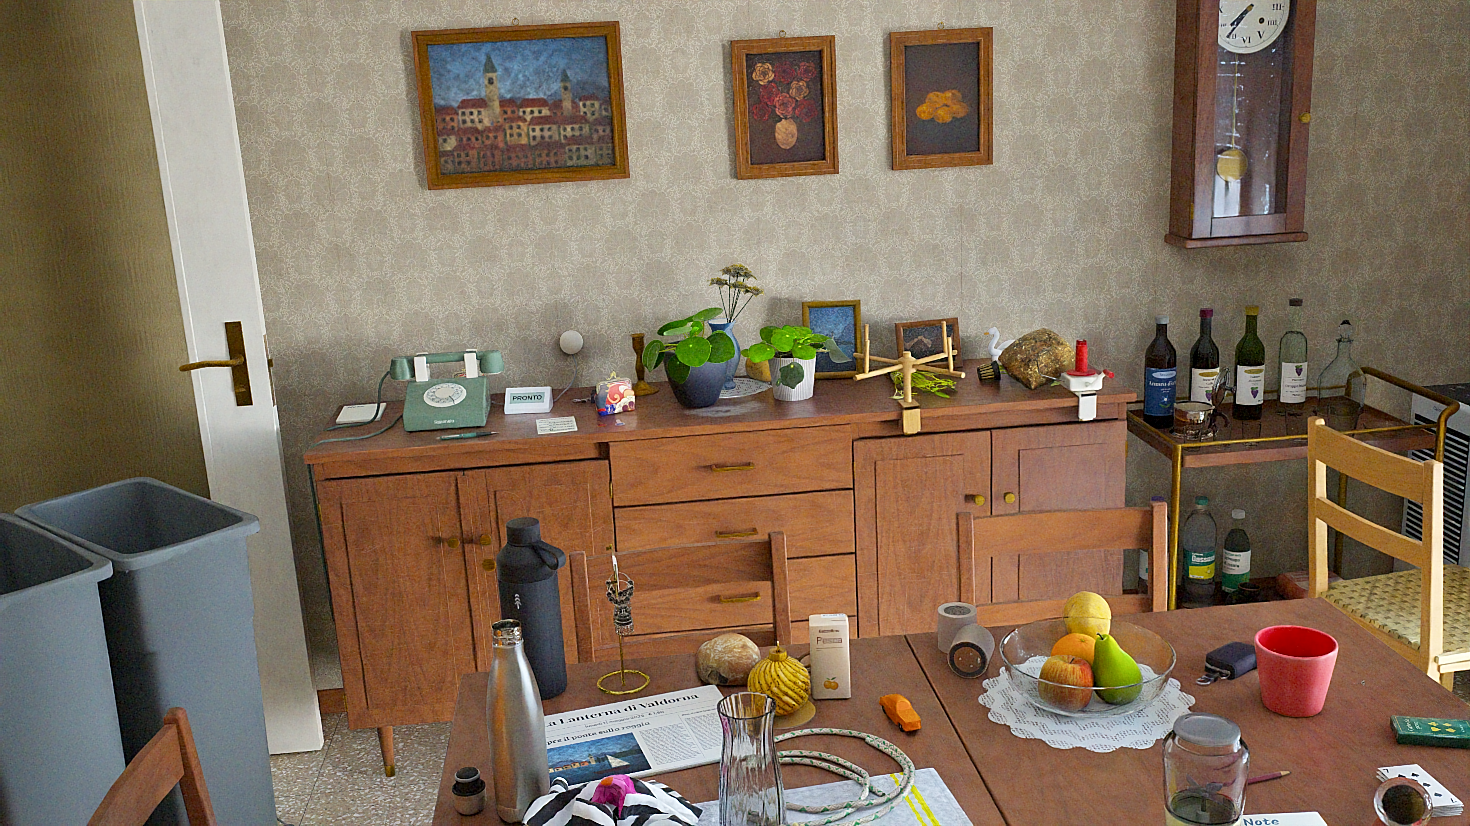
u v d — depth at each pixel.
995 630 2.195
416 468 3.139
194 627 2.542
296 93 3.333
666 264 3.529
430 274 3.475
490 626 3.234
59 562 2.548
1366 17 3.549
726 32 3.398
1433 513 2.639
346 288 3.463
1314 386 3.796
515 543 1.988
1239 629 2.152
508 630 1.653
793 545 3.258
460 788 1.726
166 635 2.509
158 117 3.095
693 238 3.519
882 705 1.946
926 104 3.484
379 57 3.331
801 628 3.314
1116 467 3.290
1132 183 3.598
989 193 3.567
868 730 1.897
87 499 2.834
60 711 2.382
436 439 3.146
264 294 3.447
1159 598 2.502
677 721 1.936
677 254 3.526
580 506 3.177
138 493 2.894
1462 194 3.697
